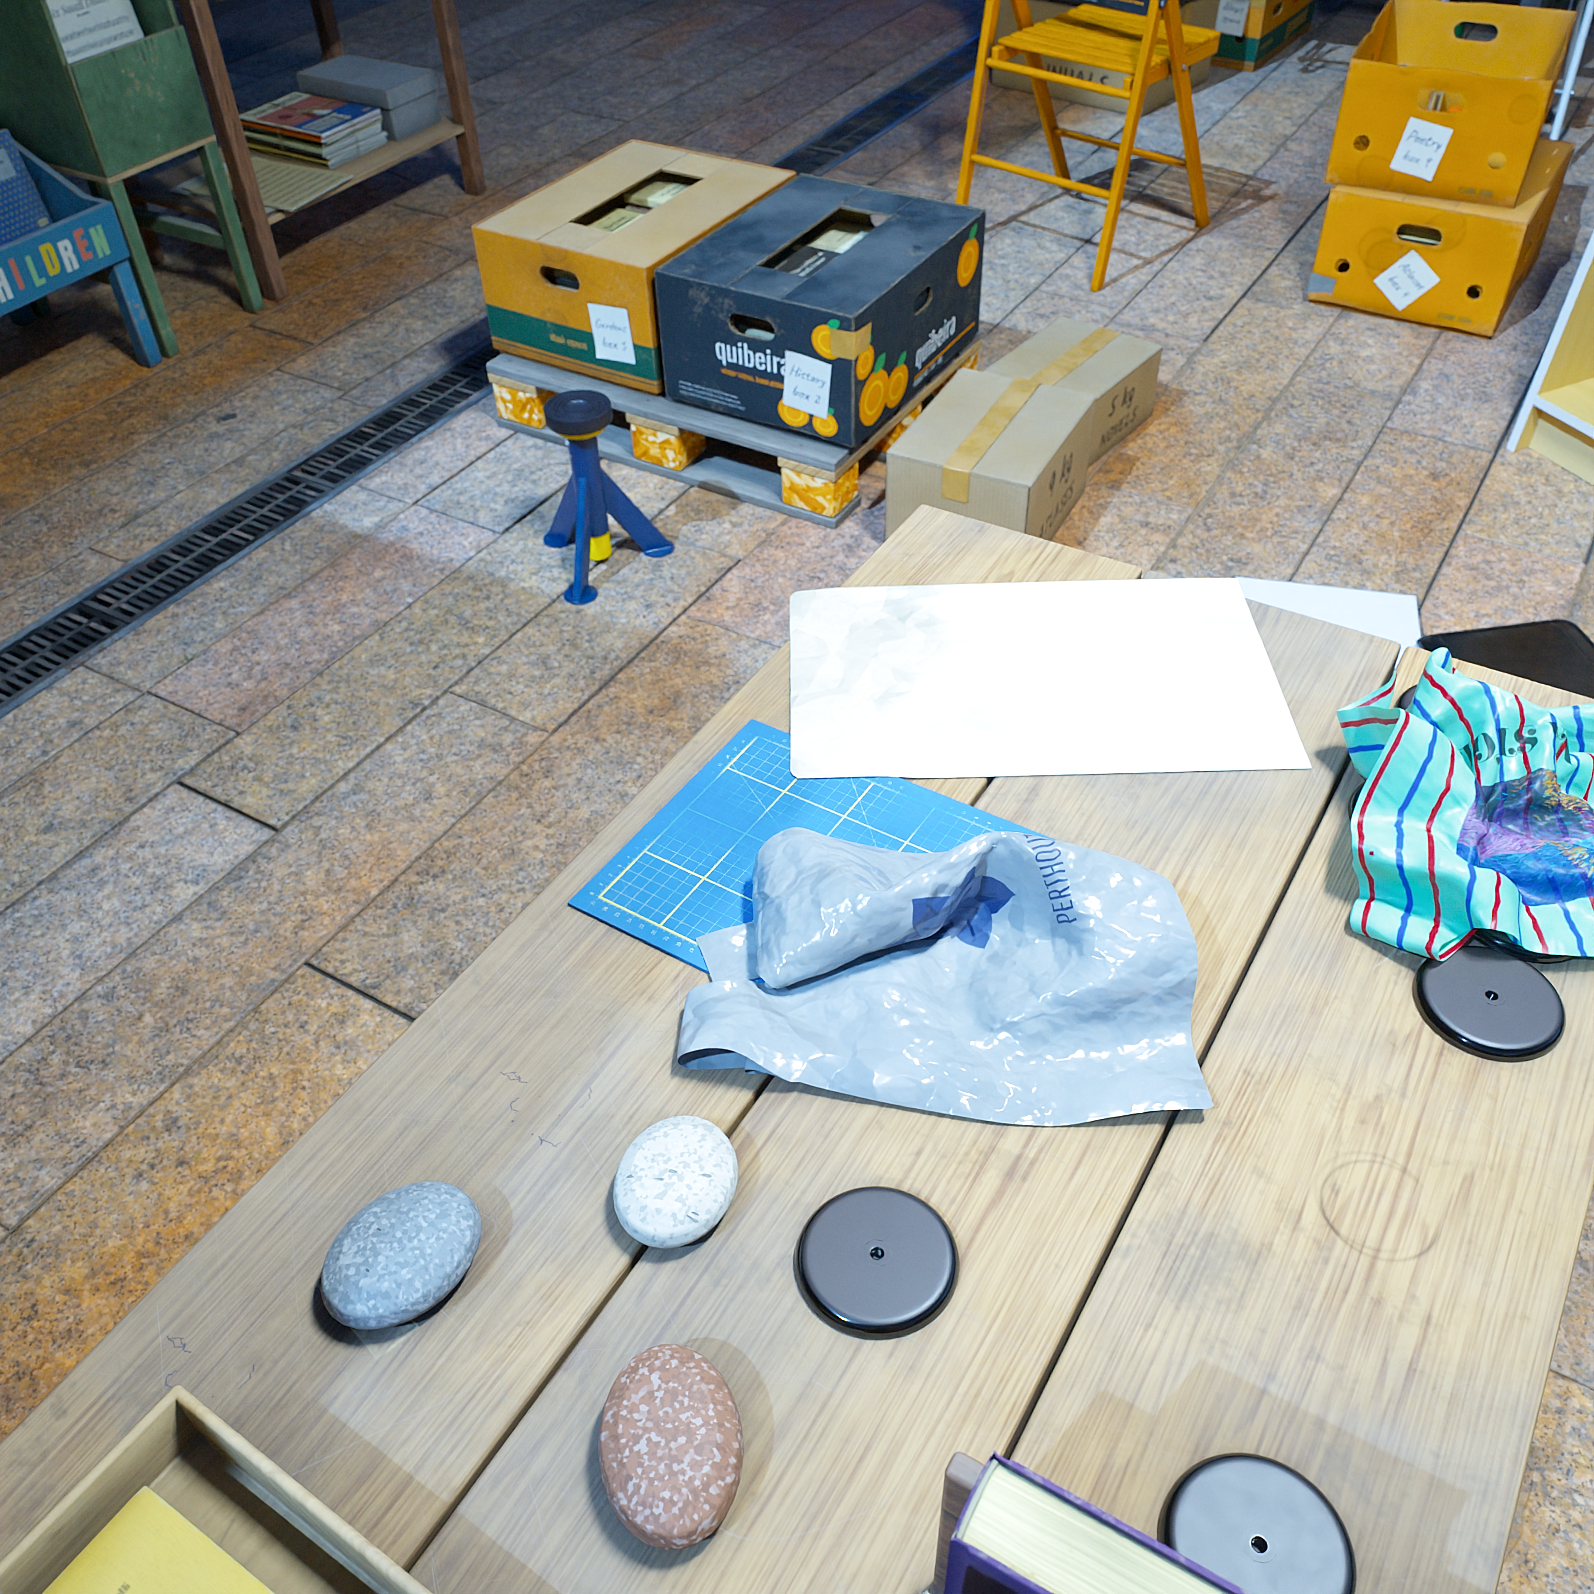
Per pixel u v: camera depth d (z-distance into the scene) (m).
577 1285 0.770
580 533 2.491
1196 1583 0.471
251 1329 0.757
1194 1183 0.805
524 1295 0.767
